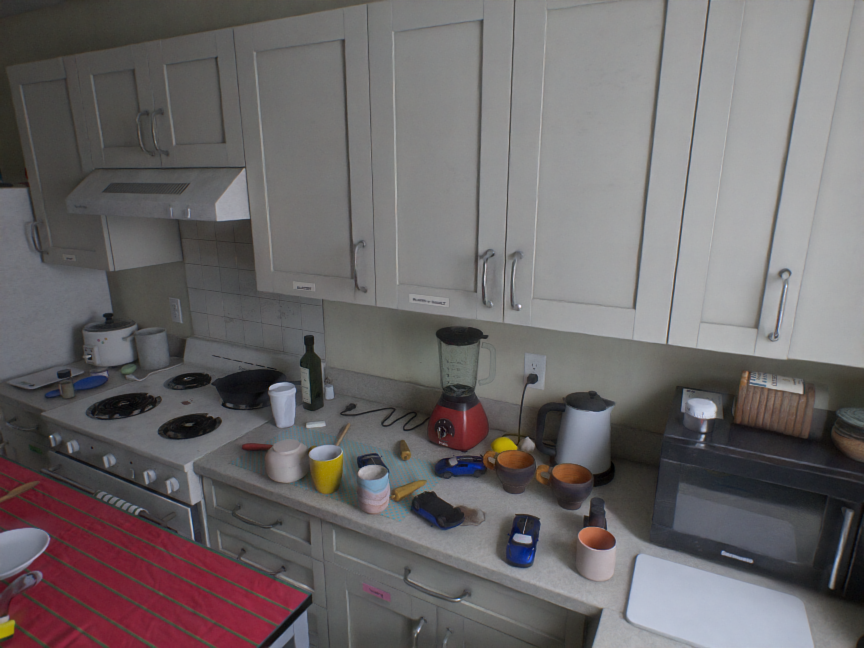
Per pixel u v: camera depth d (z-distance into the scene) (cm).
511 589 117.3
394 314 188.9
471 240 133.6
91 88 185.9
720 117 102.4
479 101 124.2
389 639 141.0
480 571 117.3
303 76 145.1
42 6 235.9
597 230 118.8
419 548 124.1
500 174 125.2
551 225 123.3
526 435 173.5
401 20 127.5
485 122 123.9
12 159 278.4
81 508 145.1
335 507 136.5
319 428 179.3
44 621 108.3
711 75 101.5
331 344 206.1
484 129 124.4
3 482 157.4
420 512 131.0
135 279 254.0
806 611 104.0
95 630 106.2
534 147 120.1
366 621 143.6
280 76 148.6
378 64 133.0
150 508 170.2
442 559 121.6
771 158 100.9
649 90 107.6
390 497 137.0
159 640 103.9
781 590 109.3
